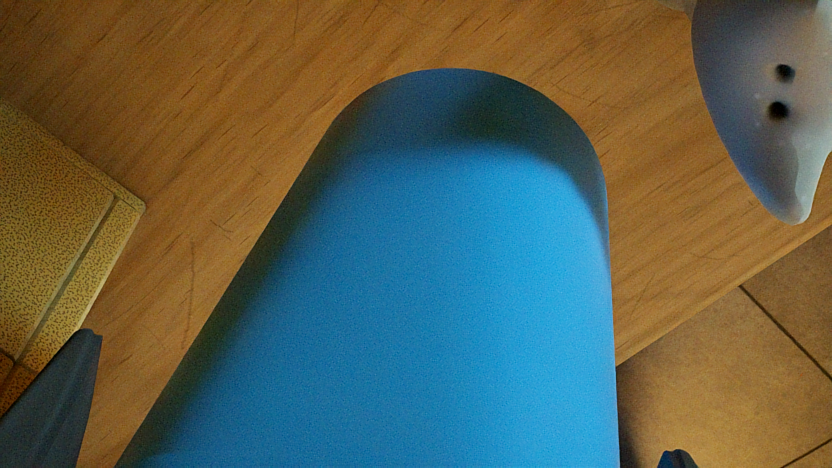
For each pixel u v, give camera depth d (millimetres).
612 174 290
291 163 297
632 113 281
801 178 165
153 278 320
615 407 156
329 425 127
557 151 180
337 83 284
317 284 148
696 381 1447
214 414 131
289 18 277
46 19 283
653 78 276
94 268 278
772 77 161
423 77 190
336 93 286
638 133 283
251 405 131
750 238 295
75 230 282
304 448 124
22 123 293
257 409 131
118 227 293
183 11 278
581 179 180
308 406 130
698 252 299
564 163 178
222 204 305
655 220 295
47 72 290
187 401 135
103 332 331
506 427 126
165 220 310
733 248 297
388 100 187
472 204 159
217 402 133
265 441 126
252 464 122
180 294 322
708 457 1507
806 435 1473
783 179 165
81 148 301
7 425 117
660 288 306
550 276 152
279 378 134
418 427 125
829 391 1435
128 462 131
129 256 317
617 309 310
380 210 160
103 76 289
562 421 131
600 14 269
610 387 151
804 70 159
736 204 291
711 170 287
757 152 167
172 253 315
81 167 298
